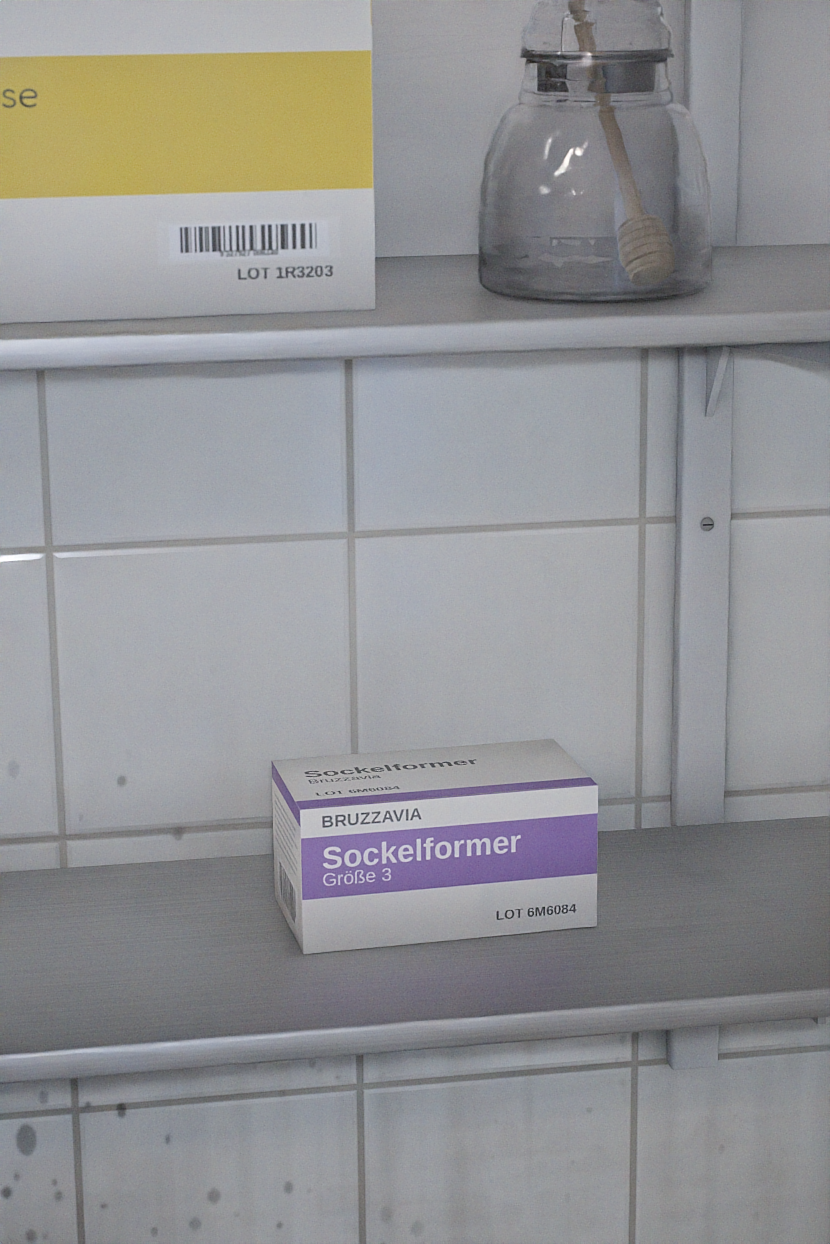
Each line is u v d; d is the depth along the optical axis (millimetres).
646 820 1351
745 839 1316
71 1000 1124
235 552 1276
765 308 1050
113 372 1243
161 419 1253
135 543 1266
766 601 1331
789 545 1326
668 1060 1382
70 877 1272
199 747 1298
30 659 1272
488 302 1075
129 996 1127
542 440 1289
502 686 1318
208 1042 1084
